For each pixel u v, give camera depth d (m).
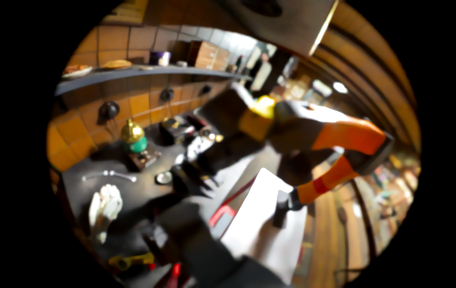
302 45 0.452
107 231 0.136
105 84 0.195
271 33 0.490
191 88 0.608
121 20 0.092
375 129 0.110
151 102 0.429
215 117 0.130
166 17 0.188
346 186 2.686
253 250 0.251
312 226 1.251
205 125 0.611
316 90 4.201
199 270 0.055
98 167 0.241
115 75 0.149
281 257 0.242
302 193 0.300
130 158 0.316
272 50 1.157
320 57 2.196
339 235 1.157
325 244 1.000
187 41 0.343
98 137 0.259
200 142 0.219
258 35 0.618
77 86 0.078
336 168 0.219
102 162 0.263
